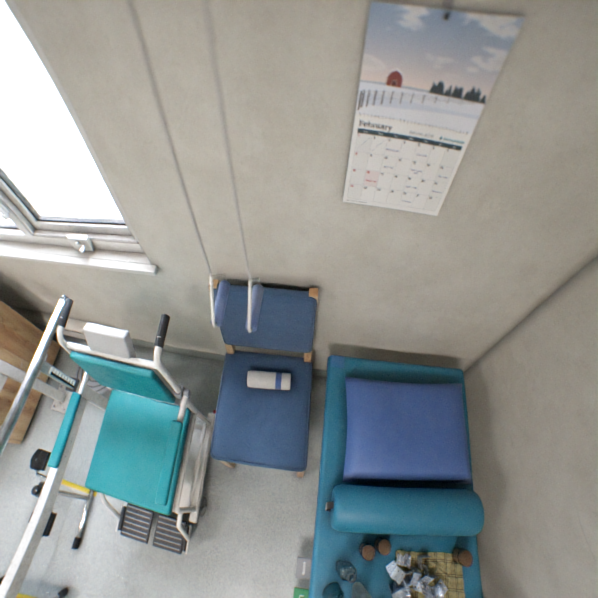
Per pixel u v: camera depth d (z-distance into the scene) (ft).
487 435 4.190
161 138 2.382
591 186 2.071
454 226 2.690
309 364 4.735
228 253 3.523
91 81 1.996
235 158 2.487
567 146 1.876
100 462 3.837
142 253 3.995
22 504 4.927
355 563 3.179
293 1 1.528
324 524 3.403
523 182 2.169
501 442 3.817
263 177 2.613
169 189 2.839
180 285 4.235
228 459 4.086
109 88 2.036
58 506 4.933
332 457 3.783
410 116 1.945
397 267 3.289
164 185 2.803
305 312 3.761
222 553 4.715
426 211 2.581
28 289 5.240
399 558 3.172
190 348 6.131
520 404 3.536
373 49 1.649
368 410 3.742
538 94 1.667
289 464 4.044
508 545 3.334
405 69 1.706
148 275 4.146
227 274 3.861
